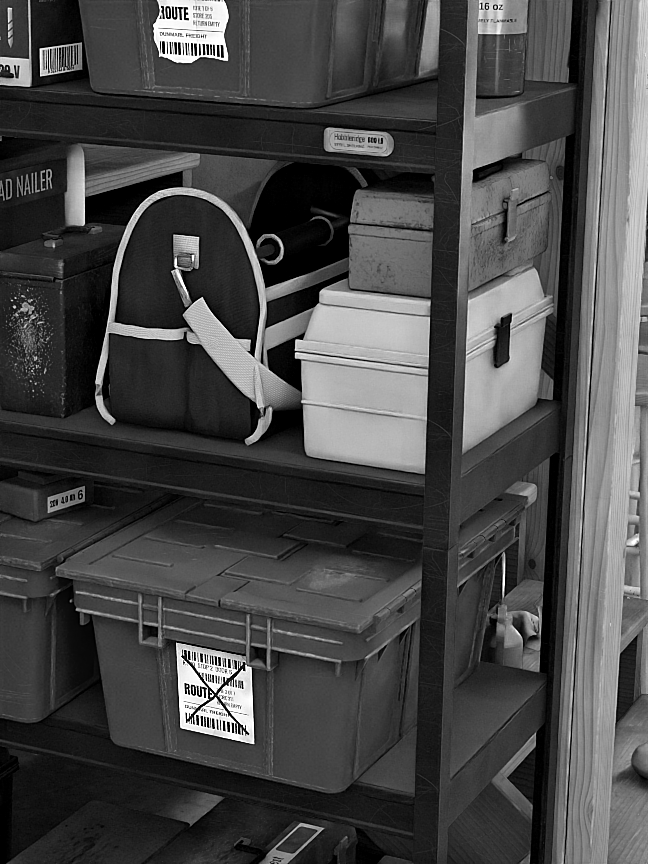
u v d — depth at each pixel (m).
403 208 2.474
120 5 2.486
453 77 2.339
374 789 2.612
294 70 2.417
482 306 2.603
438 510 2.477
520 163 2.714
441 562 2.492
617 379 2.862
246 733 2.609
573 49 2.746
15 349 2.729
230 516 2.849
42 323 2.703
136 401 2.670
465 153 2.366
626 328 2.863
